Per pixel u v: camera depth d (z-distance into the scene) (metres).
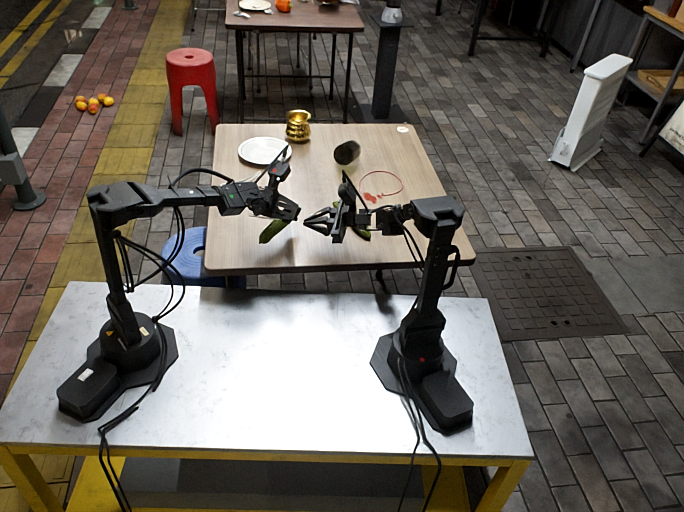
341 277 2.479
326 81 4.145
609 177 3.333
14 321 2.155
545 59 4.845
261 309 1.420
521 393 2.055
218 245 1.447
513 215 2.949
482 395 1.260
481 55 4.806
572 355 2.217
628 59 3.180
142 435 1.126
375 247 1.486
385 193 1.691
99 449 1.094
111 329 1.231
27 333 2.115
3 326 2.133
